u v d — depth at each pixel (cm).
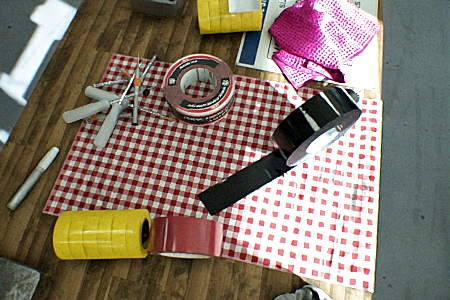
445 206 146.7
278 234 59.1
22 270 56.7
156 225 49.9
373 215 59.8
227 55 75.5
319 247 58.0
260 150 65.7
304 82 71.9
